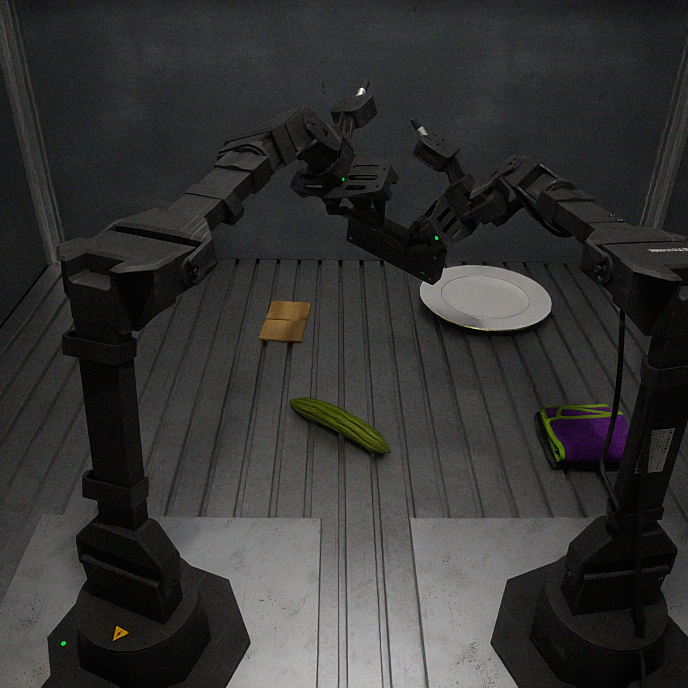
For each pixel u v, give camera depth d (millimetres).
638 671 668
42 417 1066
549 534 867
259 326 1303
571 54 1308
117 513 616
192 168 1427
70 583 791
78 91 1337
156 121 1372
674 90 1333
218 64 1313
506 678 702
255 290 1422
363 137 1395
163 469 975
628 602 675
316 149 805
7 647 719
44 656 712
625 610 679
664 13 1266
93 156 1410
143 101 1350
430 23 1276
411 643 751
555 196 719
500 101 1357
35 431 1039
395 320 1330
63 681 634
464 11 1265
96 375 554
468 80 1334
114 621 660
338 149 821
